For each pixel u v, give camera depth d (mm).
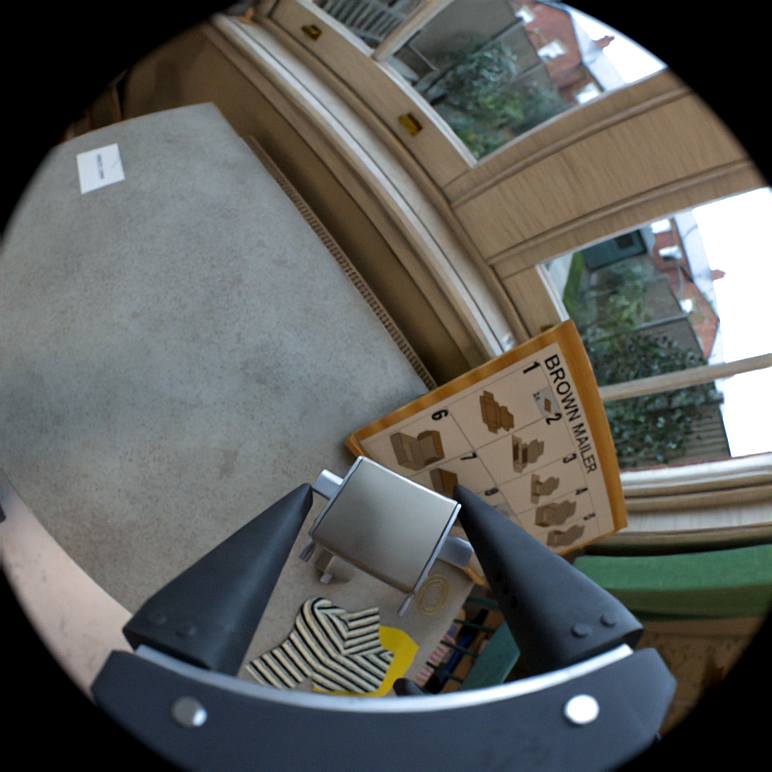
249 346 382
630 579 537
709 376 391
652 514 643
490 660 448
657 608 493
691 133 171
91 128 376
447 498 127
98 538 209
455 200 503
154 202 288
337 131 390
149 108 515
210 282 351
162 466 285
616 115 228
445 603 532
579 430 375
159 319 301
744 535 378
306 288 451
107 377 250
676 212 280
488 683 401
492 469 430
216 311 355
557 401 362
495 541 92
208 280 349
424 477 458
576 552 873
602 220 375
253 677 278
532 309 573
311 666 335
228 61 335
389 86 372
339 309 486
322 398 444
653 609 530
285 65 329
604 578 593
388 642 432
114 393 255
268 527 96
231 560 73
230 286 371
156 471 279
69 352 214
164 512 275
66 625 153
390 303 655
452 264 514
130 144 242
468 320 528
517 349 342
